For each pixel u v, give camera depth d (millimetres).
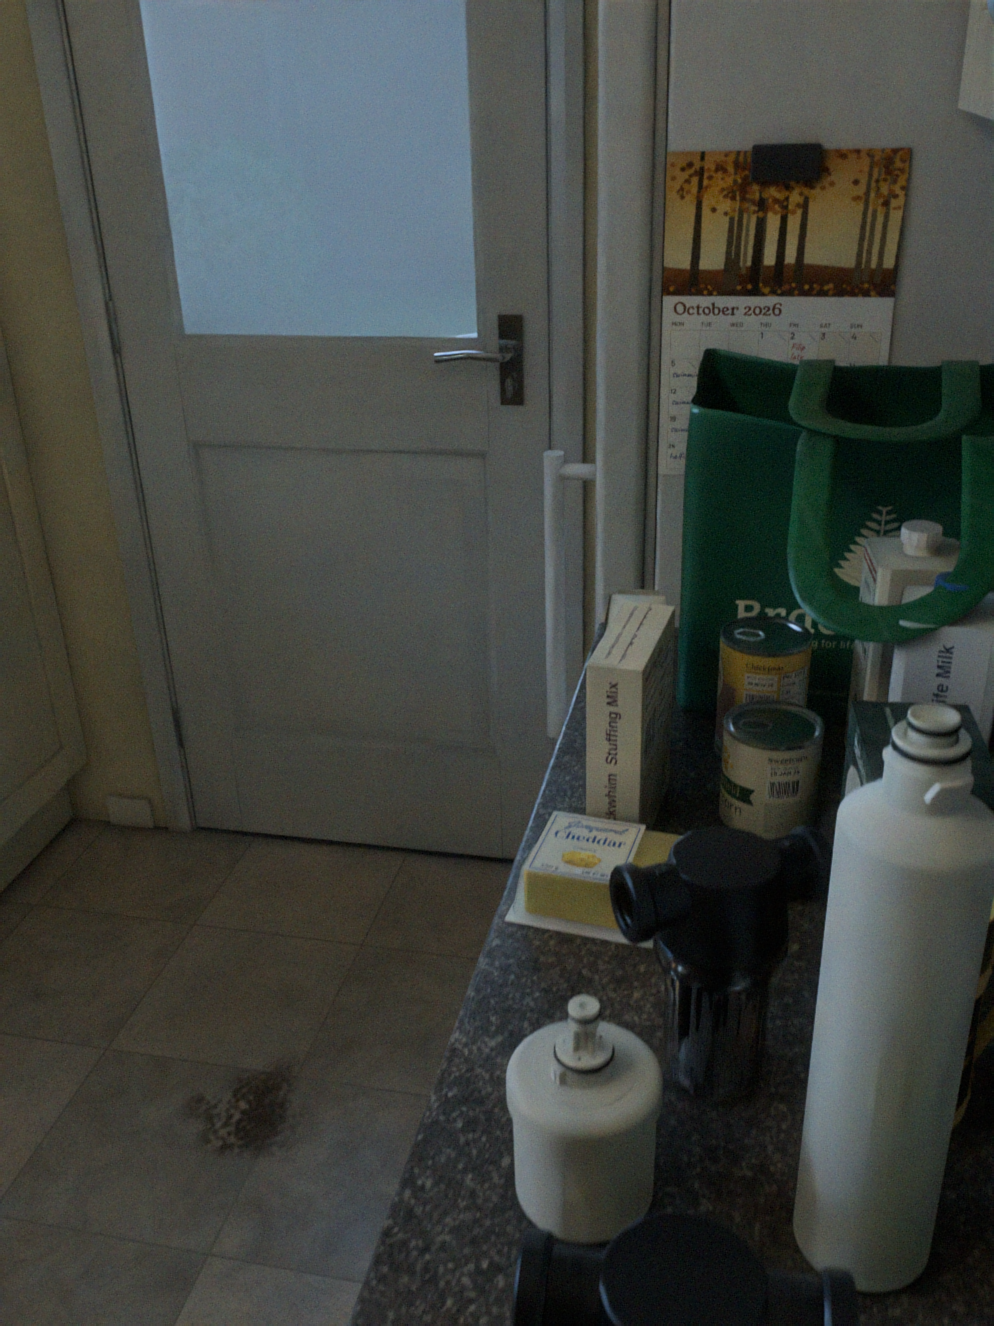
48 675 2436
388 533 2229
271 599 2342
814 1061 569
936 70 1041
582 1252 444
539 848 866
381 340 2081
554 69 1821
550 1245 444
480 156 1910
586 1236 613
